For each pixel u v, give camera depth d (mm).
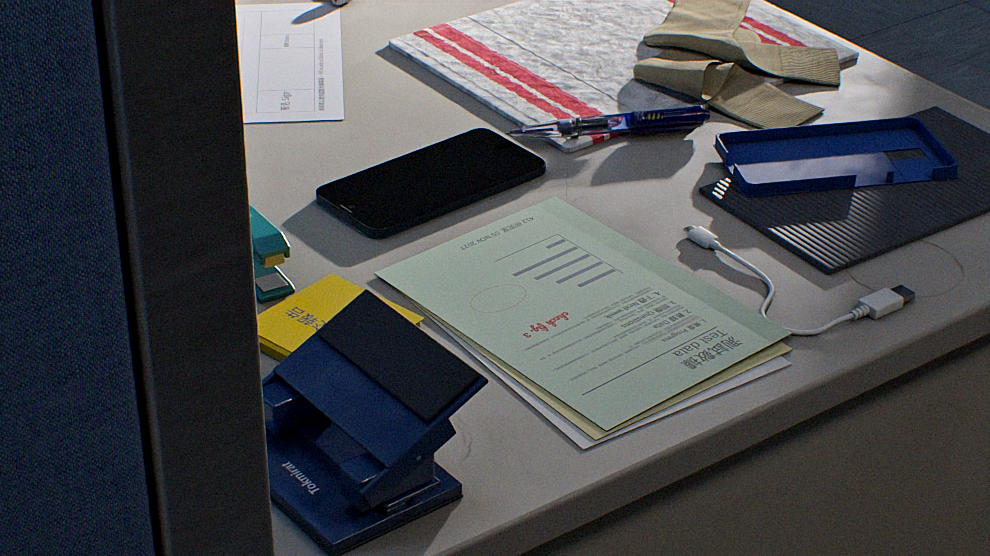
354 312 982
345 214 1186
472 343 1070
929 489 1210
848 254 1155
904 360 1086
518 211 1204
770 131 1278
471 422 1007
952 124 1309
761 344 1068
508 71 1373
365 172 1231
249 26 1446
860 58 1411
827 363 1059
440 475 953
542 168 1242
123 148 638
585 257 1149
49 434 674
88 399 678
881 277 1140
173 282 675
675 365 1050
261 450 739
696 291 1116
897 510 1197
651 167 1257
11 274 634
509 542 939
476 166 1239
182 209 663
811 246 1163
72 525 700
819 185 1221
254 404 726
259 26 1447
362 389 947
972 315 1109
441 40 1419
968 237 1183
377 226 1170
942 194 1222
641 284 1123
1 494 673
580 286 1121
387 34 1438
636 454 984
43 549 696
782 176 1237
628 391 1029
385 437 920
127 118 632
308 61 1393
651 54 1402
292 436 979
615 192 1227
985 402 1204
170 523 727
